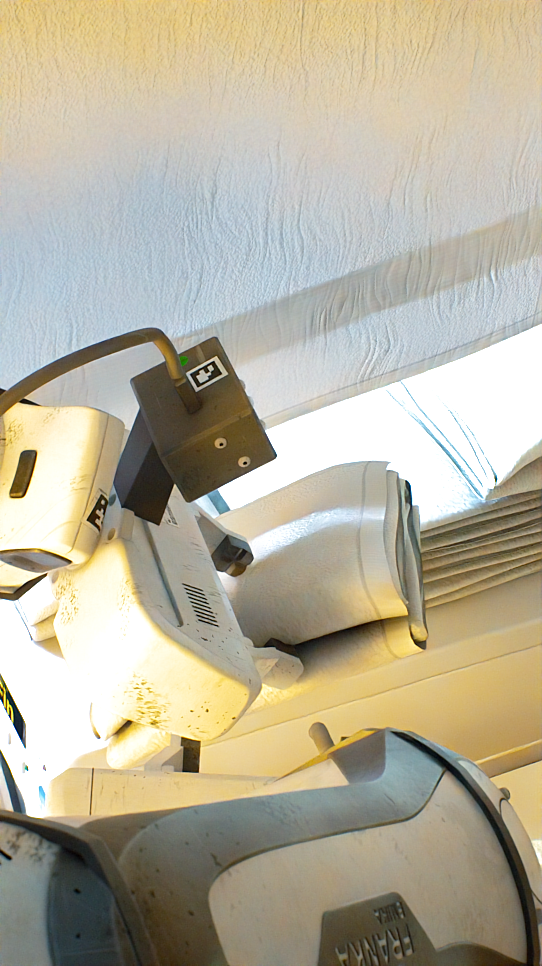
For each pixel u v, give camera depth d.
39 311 0.920
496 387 1.118
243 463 0.676
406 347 1.026
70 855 0.292
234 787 0.679
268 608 0.745
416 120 0.920
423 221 0.967
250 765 1.103
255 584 0.781
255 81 0.870
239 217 0.922
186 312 0.951
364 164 0.929
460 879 0.417
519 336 1.174
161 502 0.705
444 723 1.187
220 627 0.693
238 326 0.971
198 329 0.962
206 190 0.902
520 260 1.011
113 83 0.844
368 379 1.034
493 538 1.146
